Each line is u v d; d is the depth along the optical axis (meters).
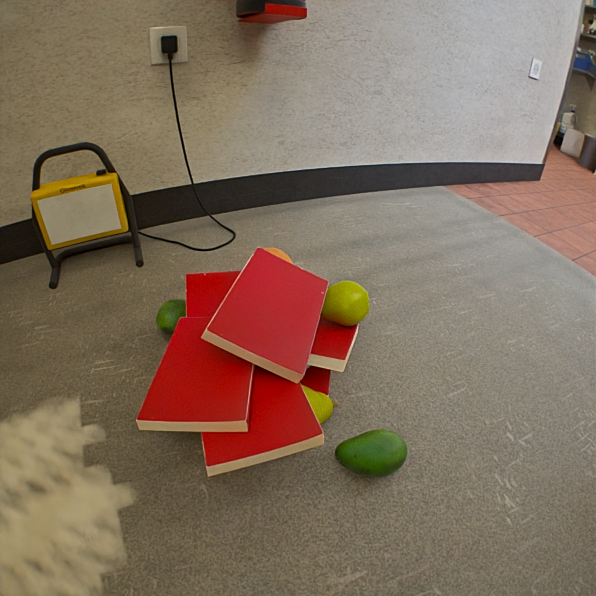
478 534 0.323
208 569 0.291
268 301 0.415
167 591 0.268
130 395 0.456
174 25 0.594
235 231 0.854
